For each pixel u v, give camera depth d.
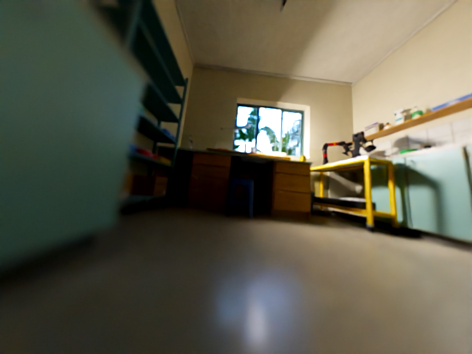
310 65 2.064
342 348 0.229
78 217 0.358
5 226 0.240
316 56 1.922
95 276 0.332
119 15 0.696
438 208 0.952
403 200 1.145
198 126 2.109
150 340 0.212
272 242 0.674
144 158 0.886
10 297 0.259
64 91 0.303
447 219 0.909
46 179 0.288
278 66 2.133
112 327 0.225
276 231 0.869
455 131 1.188
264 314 0.277
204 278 0.365
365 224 1.461
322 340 0.238
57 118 0.296
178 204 1.534
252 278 0.385
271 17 1.541
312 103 2.252
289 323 0.263
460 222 0.858
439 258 0.685
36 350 0.187
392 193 1.171
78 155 0.343
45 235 0.295
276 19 1.555
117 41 0.417
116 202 0.477
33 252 0.290
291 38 1.730
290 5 1.427
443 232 0.920
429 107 1.370
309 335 0.244
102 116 0.395
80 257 0.402
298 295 0.338
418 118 1.331
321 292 0.357
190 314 0.261
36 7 0.236
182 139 2.068
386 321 0.289
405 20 1.453
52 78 0.281
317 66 2.068
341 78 2.233
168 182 1.290
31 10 0.238
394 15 1.423
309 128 2.185
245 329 0.244
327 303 0.322
